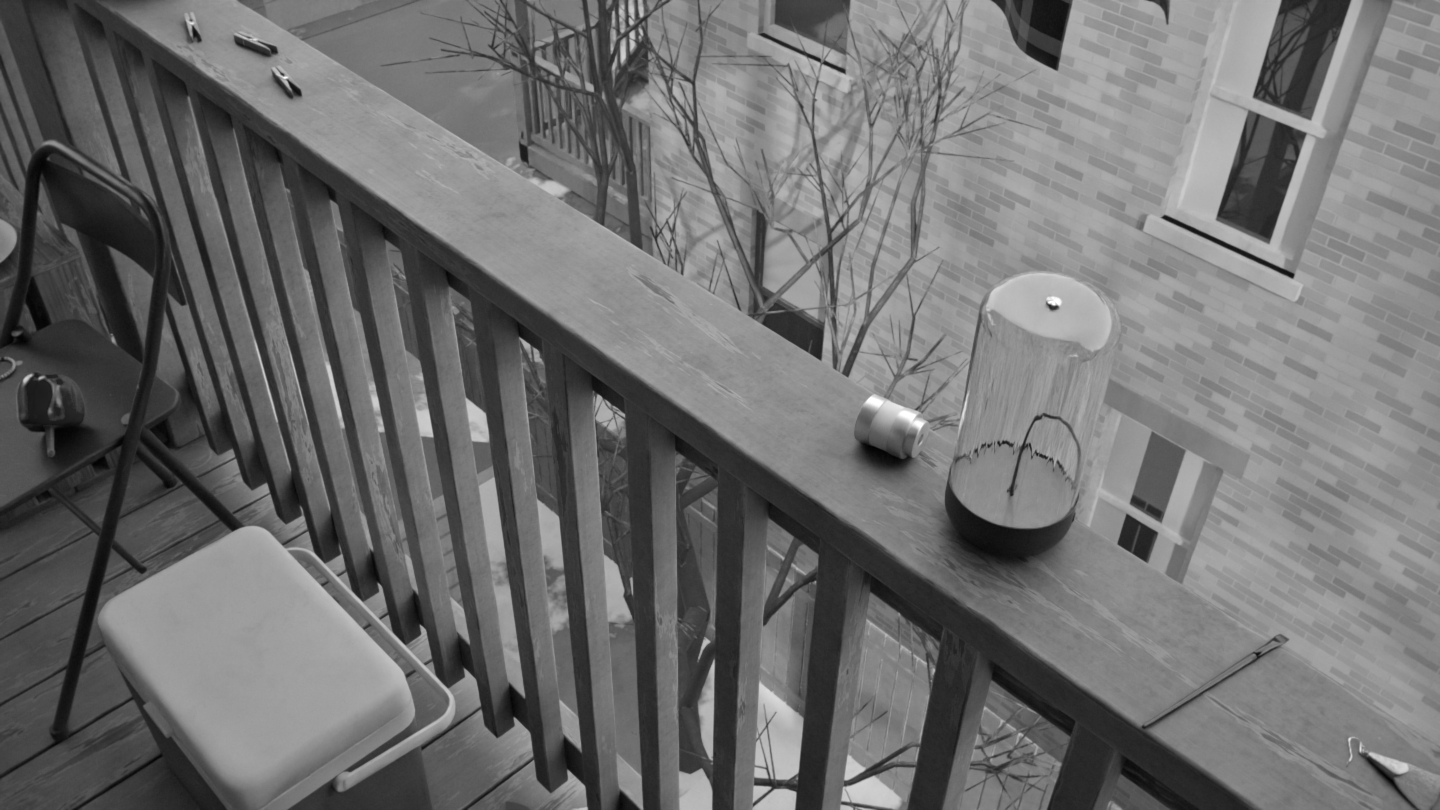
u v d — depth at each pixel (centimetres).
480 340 142.9
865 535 101.7
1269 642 93.7
